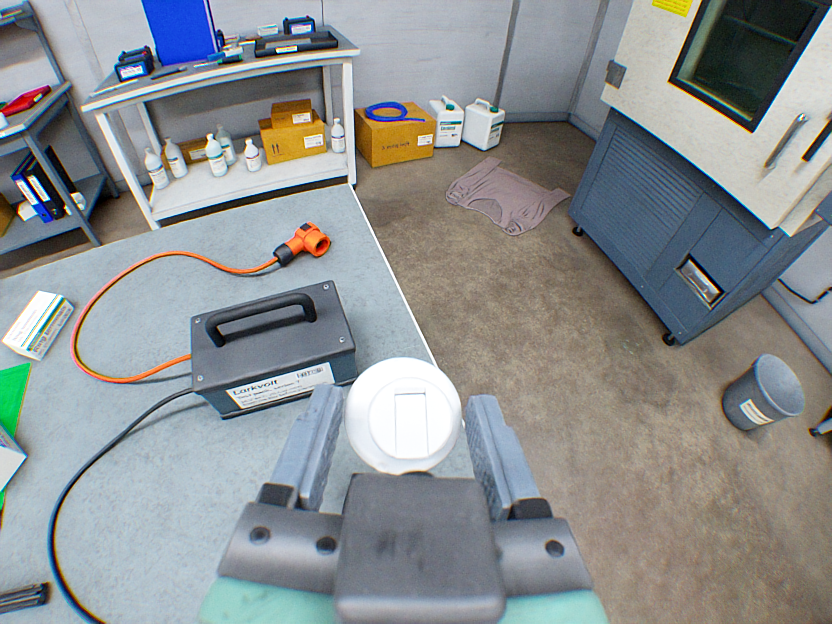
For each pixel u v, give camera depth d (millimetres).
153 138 1726
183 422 361
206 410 374
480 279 1578
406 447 116
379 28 1827
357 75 2018
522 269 1634
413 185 2006
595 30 2224
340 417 139
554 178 2183
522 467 99
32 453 303
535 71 2395
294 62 1305
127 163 1310
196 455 339
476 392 1239
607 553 883
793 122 606
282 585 53
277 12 1557
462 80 2286
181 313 456
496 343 1372
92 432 334
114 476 308
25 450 303
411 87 2209
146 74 1194
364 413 139
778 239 819
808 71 556
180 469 327
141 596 239
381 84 2122
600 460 1082
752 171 787
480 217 1857
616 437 1135
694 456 1074
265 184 1703
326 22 1697
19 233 1364
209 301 472
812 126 593
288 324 359
